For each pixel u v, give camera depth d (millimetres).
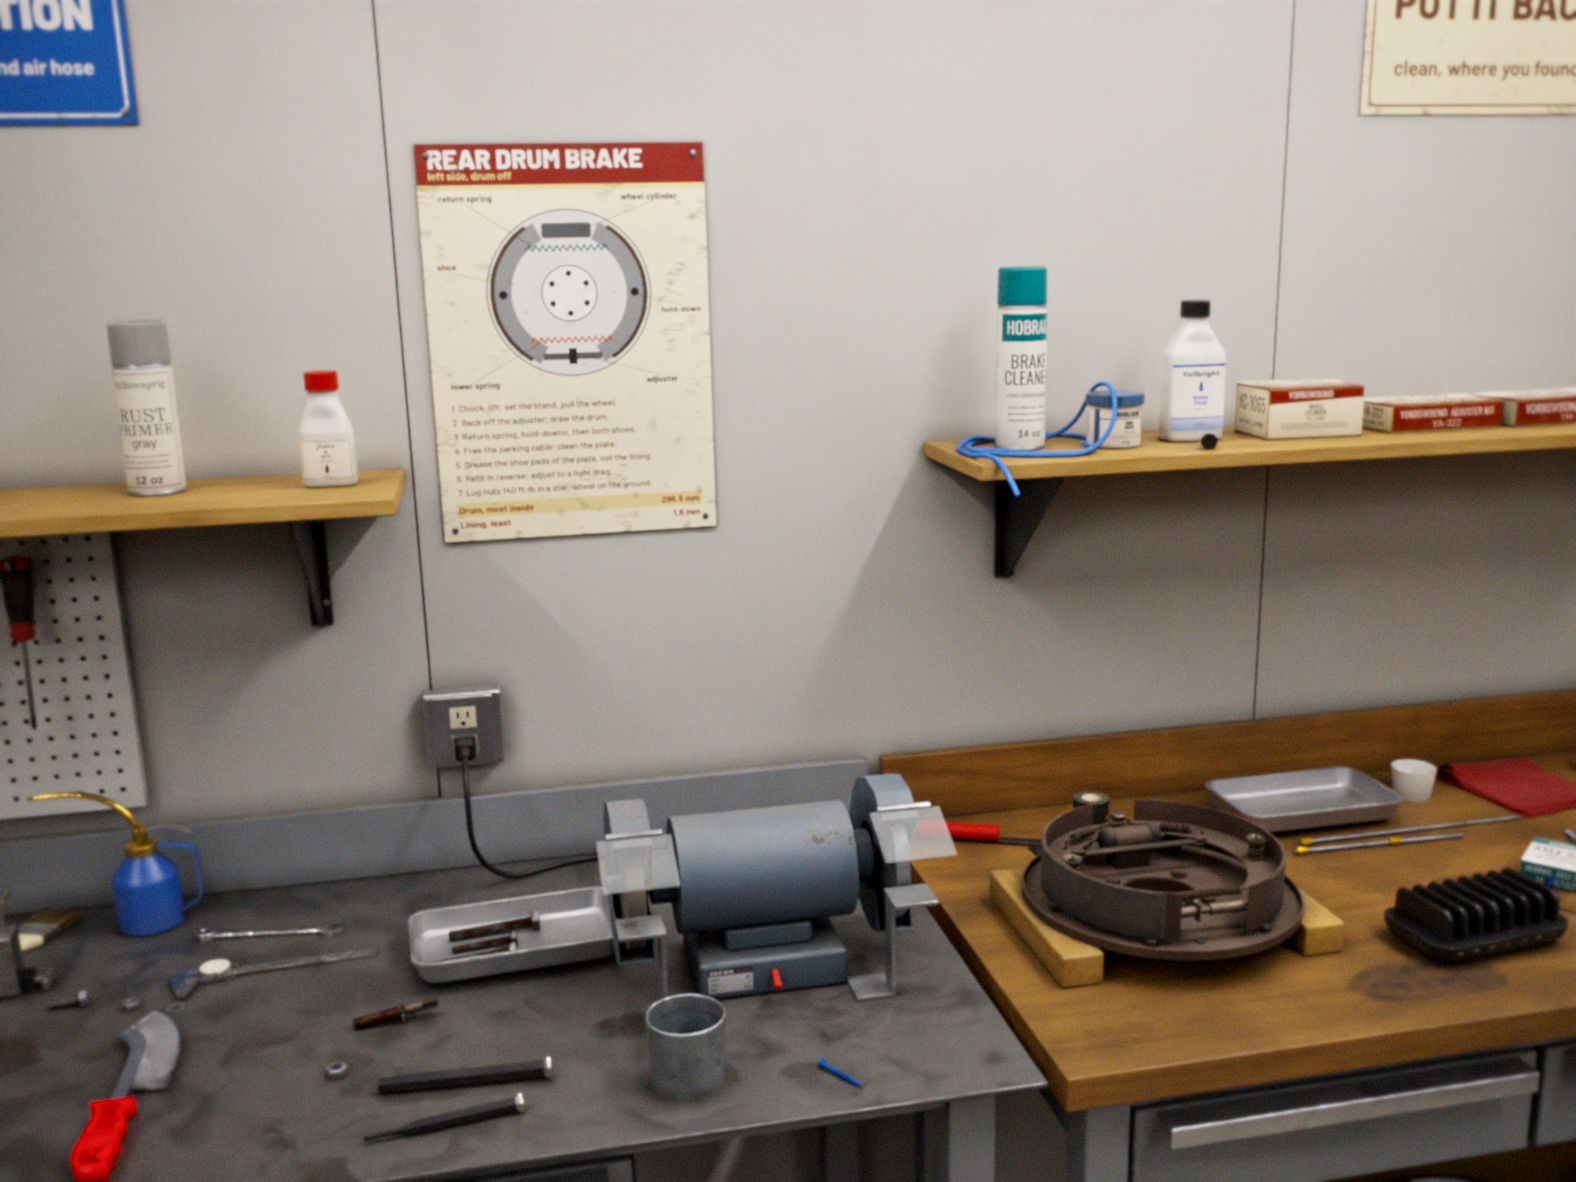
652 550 1956
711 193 1865
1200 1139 1508
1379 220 2070
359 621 1895
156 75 1700
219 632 1861
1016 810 2127
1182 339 1903
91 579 1813
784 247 1900
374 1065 1496
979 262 1960
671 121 1834
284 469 1832
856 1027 1547
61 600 1791
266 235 1765
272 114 1736
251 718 1894
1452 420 1981
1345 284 2081
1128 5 1923
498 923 1749
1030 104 1926
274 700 1895
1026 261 1974
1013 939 1735
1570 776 2210
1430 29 2017
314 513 1618
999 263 1966
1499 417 1996
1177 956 1595
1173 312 2036
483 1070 1453
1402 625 2232
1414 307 2113
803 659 2037
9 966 1639
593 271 1852
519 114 1794
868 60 1868
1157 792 2175
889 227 1924
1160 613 2139
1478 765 2206
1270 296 2061
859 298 1937
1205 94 1973
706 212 1869
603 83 1807
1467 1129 1626
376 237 1792
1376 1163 1609
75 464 1778
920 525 2028
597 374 1882
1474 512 2213
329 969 1699
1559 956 1664
